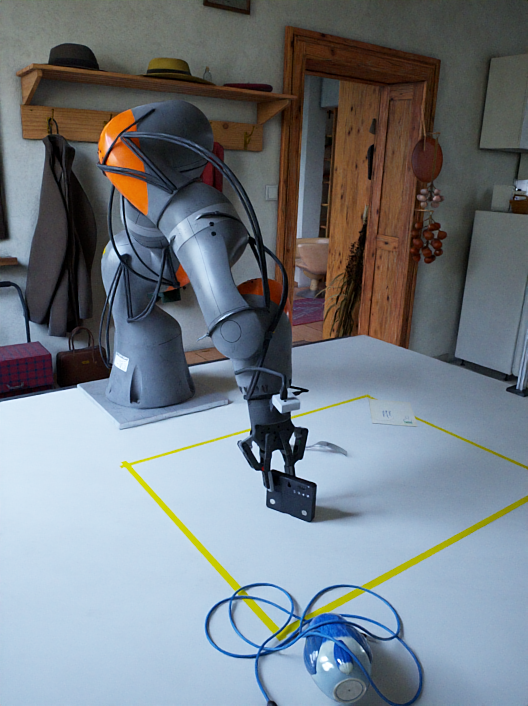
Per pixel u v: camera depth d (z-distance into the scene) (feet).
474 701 2.204
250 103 9.741
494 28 12.711
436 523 3.364
